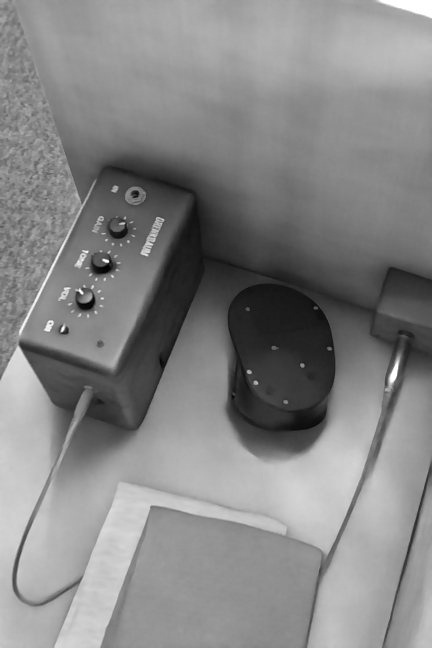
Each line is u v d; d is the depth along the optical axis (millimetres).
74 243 763
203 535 791
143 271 757
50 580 798
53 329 732
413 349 906
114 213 777
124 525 803
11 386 864
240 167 768
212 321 903
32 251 1917
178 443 852
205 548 787
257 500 836
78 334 732
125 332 735
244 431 861
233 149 748
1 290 1877
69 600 792
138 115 747
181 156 781
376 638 797
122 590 782
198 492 836
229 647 762
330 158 717
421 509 826
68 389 789
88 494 829
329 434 866
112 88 726
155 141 773
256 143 730
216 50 646
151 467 842
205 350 891
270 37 617
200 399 871
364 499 843
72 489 829
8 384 864
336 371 891
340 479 849
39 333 730
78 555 807
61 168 2001
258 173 767
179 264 803
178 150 774
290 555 800
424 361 902
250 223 845
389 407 880
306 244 847
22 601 790
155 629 767
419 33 572
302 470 850
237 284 921
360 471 854
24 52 2116
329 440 863
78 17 662
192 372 881
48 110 2058
